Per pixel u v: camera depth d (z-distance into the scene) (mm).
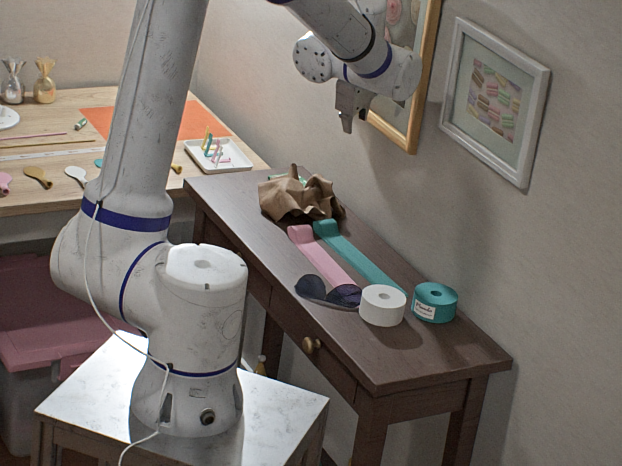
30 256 3871
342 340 2751
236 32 3738
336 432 3498
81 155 3434
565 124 2588
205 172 3429
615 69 2454
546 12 2601
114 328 3614
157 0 2318
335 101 3016
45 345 3503
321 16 2447
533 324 2741
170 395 2421
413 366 2701
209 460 2373
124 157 2393
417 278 3017
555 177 2631
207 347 2368
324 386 3526
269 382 2605
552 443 2731
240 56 3733
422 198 3036
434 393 2771
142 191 2412
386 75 2718
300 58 2808
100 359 2600
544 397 2737
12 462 3570
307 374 3600
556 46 2587
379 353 2727
